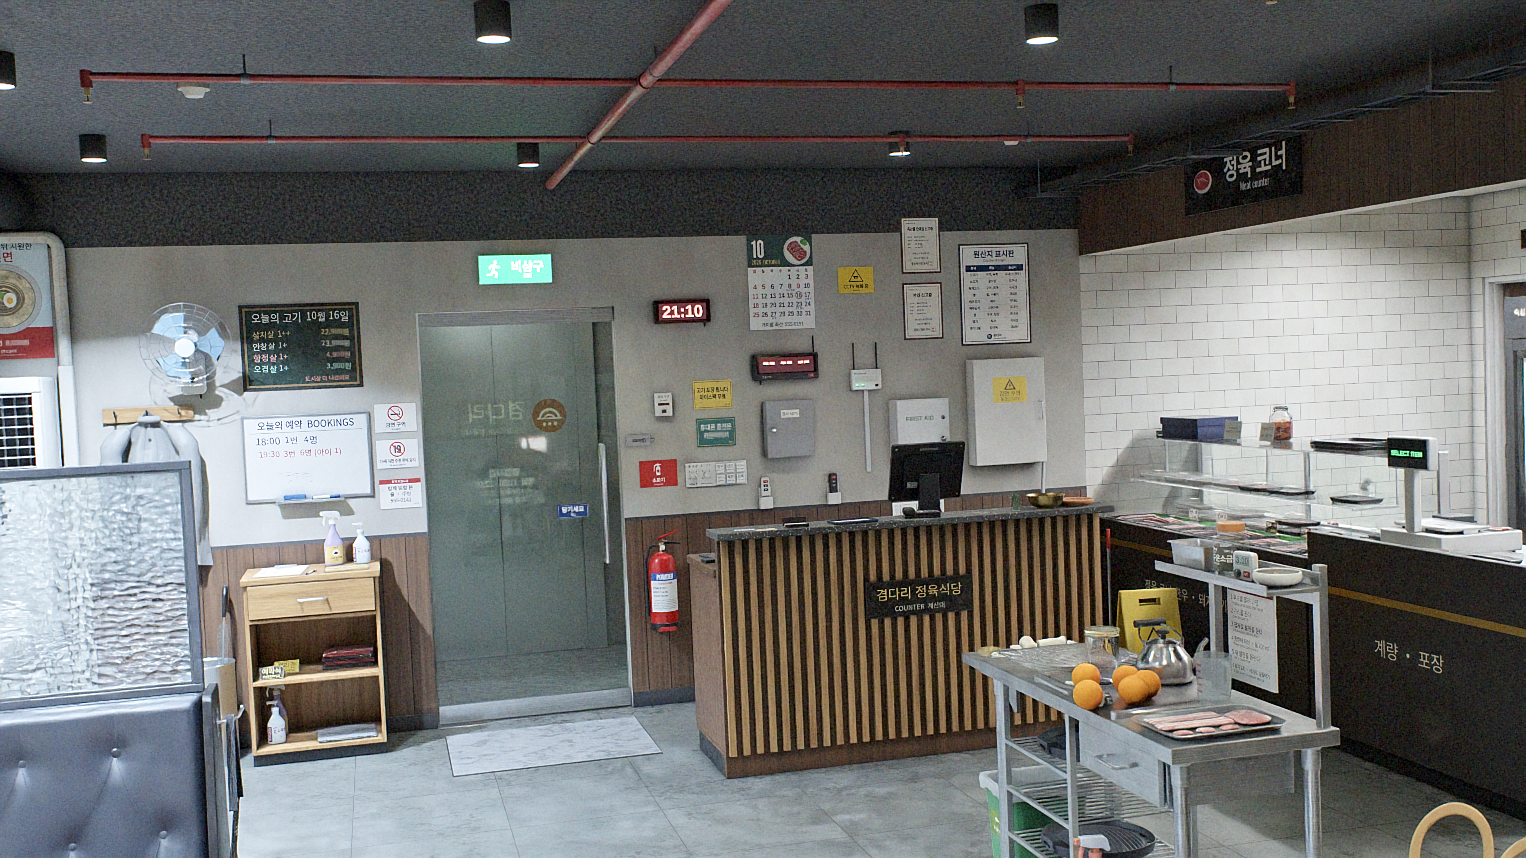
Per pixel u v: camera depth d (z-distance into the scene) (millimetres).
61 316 6827
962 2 4238
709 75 5155
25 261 6832
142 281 6969
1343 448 6728
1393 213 8758
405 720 7359
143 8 3930
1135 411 8363
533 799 6107
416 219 7286
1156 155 6709
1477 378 8903
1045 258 8182
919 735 6478
